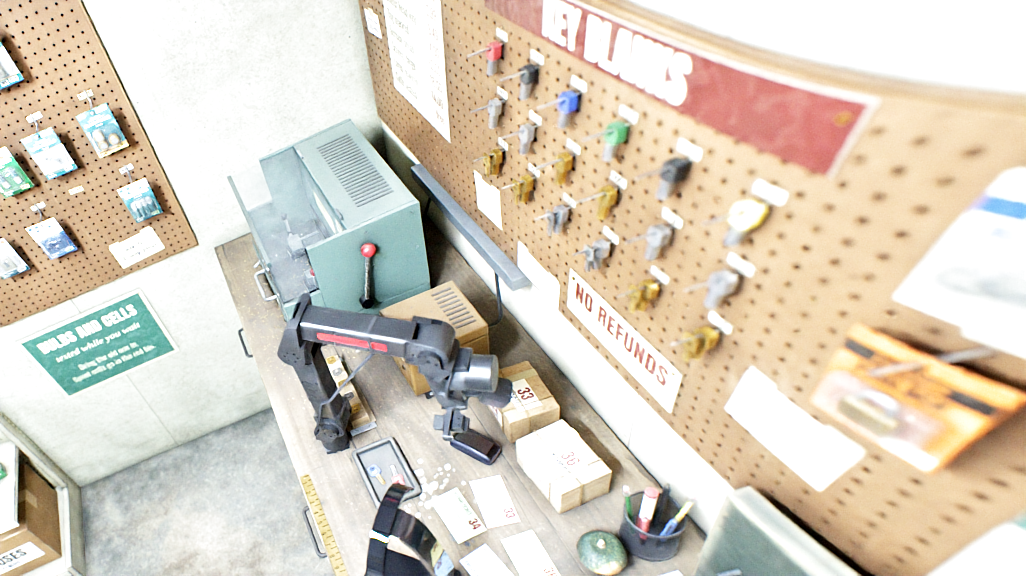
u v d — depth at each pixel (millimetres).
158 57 1682
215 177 1951
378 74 1747
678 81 746
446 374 1062
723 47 691
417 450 1399
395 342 1070
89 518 2688
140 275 2126
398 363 1526
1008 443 650
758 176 705
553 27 919
